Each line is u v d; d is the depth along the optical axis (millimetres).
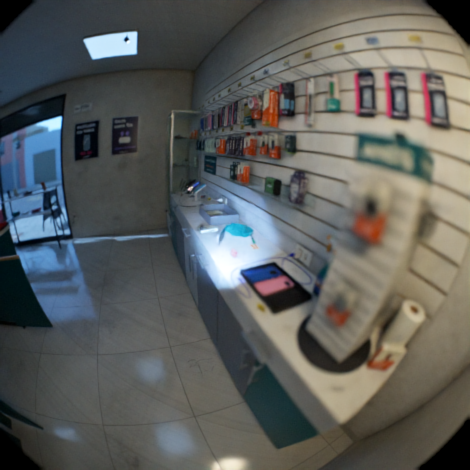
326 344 499
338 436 570
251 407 811
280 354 550
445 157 290
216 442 641
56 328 1146
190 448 582
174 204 2138
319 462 421
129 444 508
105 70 1862
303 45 660
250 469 455
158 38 1349
